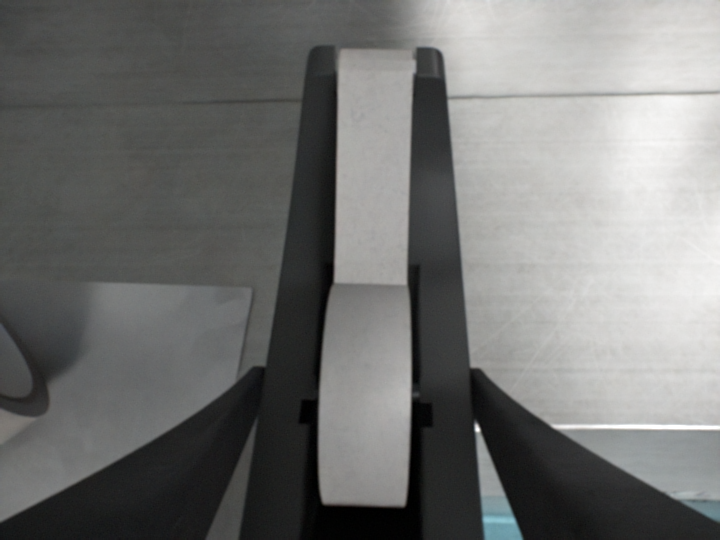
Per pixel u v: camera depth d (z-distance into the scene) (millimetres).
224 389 216
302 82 285
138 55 272
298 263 153
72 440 208
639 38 257
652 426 202
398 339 118
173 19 254
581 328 223
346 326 120
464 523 115
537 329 223
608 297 229
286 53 269
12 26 259
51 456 206
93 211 264
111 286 241
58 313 236
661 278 232
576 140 272
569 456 88
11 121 298
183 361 222
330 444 113
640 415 204
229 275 243
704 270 233
